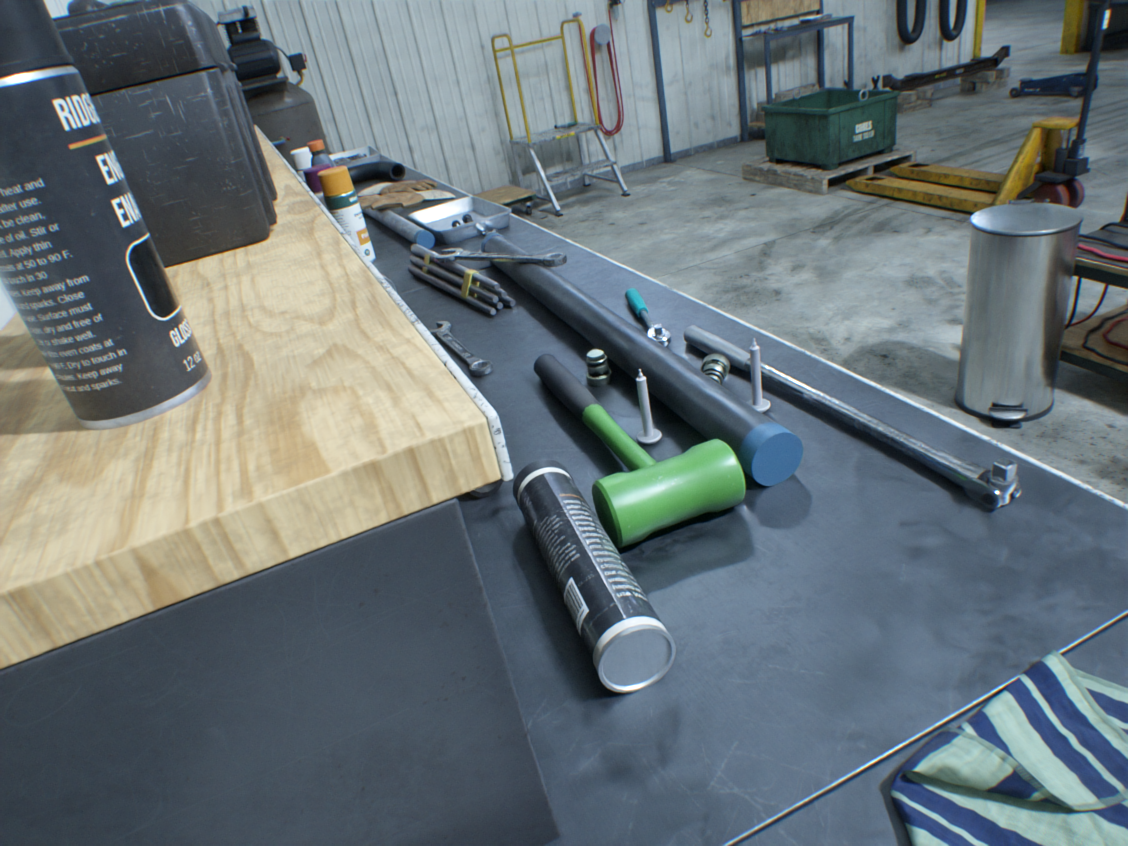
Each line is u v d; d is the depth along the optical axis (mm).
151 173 609
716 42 6553
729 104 6845
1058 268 2127
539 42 5870
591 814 431
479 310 1214
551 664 536
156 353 349
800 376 833
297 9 5256
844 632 512
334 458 286
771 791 422
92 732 282
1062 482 601
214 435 324
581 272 1287
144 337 344
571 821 429
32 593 252
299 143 4832
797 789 420
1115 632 469
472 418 294
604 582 520
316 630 302
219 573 276
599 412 773
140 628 272
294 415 327
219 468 296
